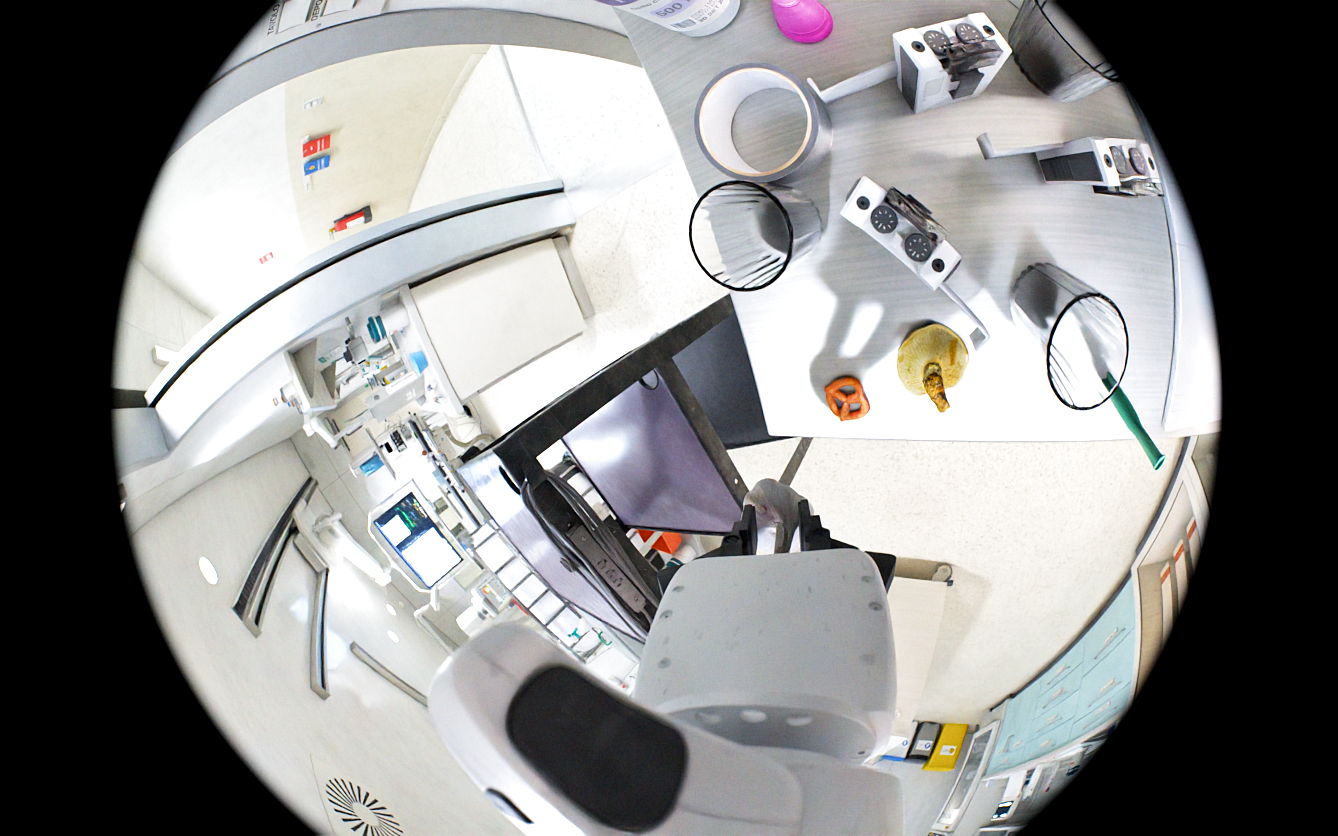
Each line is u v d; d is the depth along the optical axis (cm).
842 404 29.1
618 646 148.1
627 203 133.5
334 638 155.1
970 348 19.7
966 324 19.2
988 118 10.1
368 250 85.1
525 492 49.5
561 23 22.6
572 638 159.7
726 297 97.4
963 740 140.3
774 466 160.6
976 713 142.0
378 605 320.2
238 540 93.3
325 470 386.6
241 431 89.4
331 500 389.5
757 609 11.2
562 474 255.2
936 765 132.9
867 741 5.2
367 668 169.4
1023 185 11.0
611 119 113.5
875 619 9.1
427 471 540.9
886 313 23.2
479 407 404.0
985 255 15.8
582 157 132.1
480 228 118.9
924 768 143.4
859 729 5.2
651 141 110.9
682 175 113.1
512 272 142.1
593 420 103.8
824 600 10.8
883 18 9.8
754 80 17.0
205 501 66.2
